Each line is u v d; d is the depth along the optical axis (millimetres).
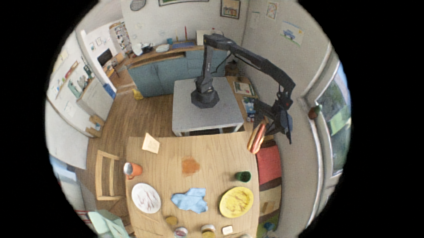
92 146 1200
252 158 491
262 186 608
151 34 984
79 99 725
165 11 681
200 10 731
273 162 652
